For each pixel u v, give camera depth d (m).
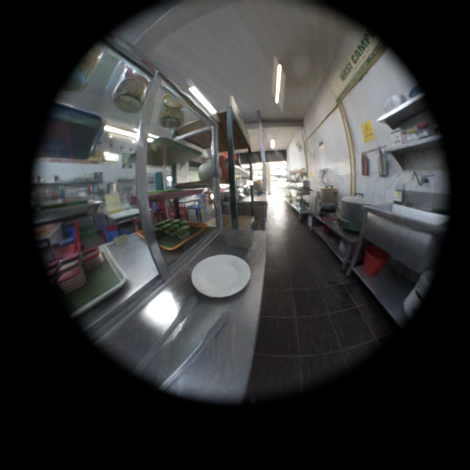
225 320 0.097
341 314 0.331
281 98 2.007
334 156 1.627
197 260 0.263
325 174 2.100
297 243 1.600
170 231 0.366
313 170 2.790
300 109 2.334
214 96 1.934
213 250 0.320
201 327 0.084
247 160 7.408
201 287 0.158
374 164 0.712
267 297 0.716
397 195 0.398
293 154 4.911
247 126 3.444
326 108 1.433
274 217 3.174
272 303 0.642
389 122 0.321
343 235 0.841
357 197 0.845
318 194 2.050
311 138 2.564
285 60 0.925
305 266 1.032
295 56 0.800
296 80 1.340
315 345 0.205
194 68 1.053
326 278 0.750
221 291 0.153
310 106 2.062
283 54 0.813
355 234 0.777
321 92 1.362
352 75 0.498
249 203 1.246
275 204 5.154
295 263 1.131
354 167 1.078
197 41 0.563
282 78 1.362
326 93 1.227
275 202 5.695
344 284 0.581
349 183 1.270
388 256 0.348
